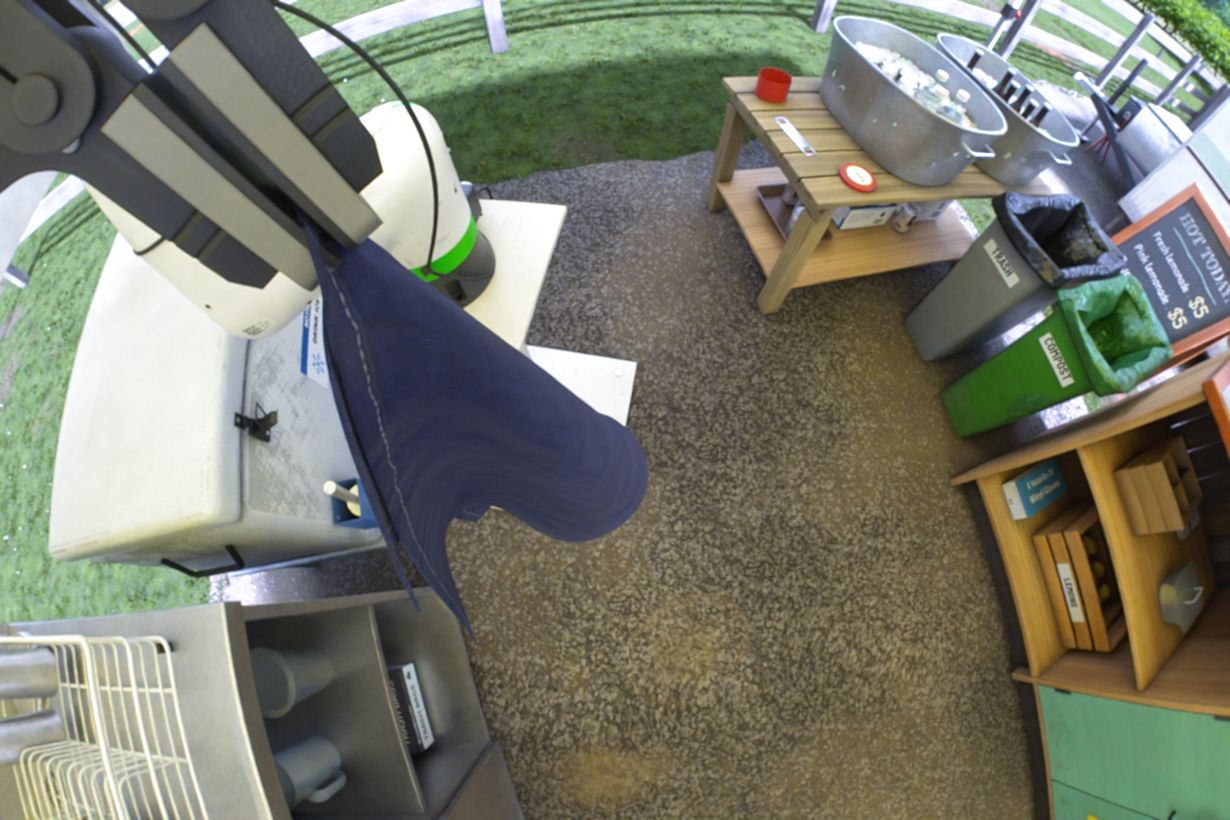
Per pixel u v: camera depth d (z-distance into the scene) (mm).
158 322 501
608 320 1432
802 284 1316
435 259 459
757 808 924
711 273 1502
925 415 1327
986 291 1028
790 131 1009
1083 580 837
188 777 253
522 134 1783
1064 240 966
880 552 1176
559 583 1156
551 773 968
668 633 1110
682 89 1925
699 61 2043
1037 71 2606
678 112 1846
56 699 249
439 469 162
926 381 1370
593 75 1969
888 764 947
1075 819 612
